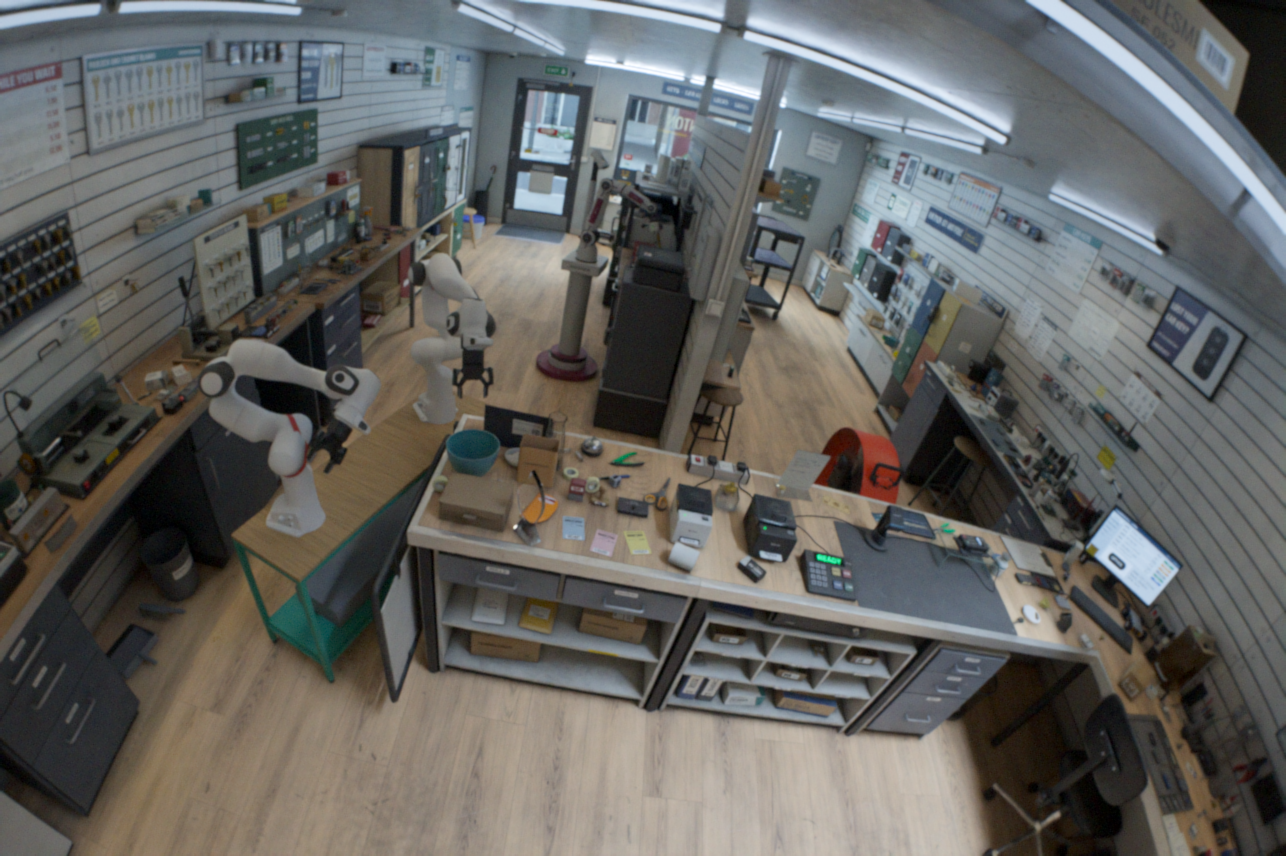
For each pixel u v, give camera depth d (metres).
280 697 2.128
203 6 1.124
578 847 1.921
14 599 1.189
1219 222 0.703
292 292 2.878
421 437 2.392
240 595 2.434
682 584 1.783
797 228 6.883
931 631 1.818
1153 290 1.996
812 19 1.055
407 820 1.890
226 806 1.766
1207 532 1.698
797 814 2.105
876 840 2.041
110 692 1.641
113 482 1.583
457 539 1.759
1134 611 2.117
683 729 2.332
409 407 2.543
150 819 1.643
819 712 2.335
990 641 1.827
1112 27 0.479
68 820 1.523
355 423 1.693
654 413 3.695
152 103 1.566
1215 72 0.514
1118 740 1.449
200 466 2.071
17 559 1.207
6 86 0.846
